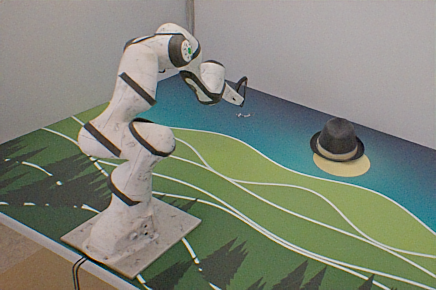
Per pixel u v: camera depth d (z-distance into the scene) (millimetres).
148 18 2373
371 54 2167
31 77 1954
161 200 1706
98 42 2167
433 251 1603
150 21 2390
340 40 2218
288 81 2459
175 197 1726
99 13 2127
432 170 2034
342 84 2303
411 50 2067
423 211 1783
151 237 1520
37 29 1914
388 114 2241
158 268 1437
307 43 2314
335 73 2299
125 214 1451
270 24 2380
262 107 2409
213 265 1461
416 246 1615
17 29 1850
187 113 2284
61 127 2080
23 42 1884
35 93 1990
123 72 1402
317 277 1455
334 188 1855
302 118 2342
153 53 1454
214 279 1415
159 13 2426
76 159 1885
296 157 2026
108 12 2164
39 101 2016
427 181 1958
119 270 1408
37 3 1884
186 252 1499
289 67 2422
